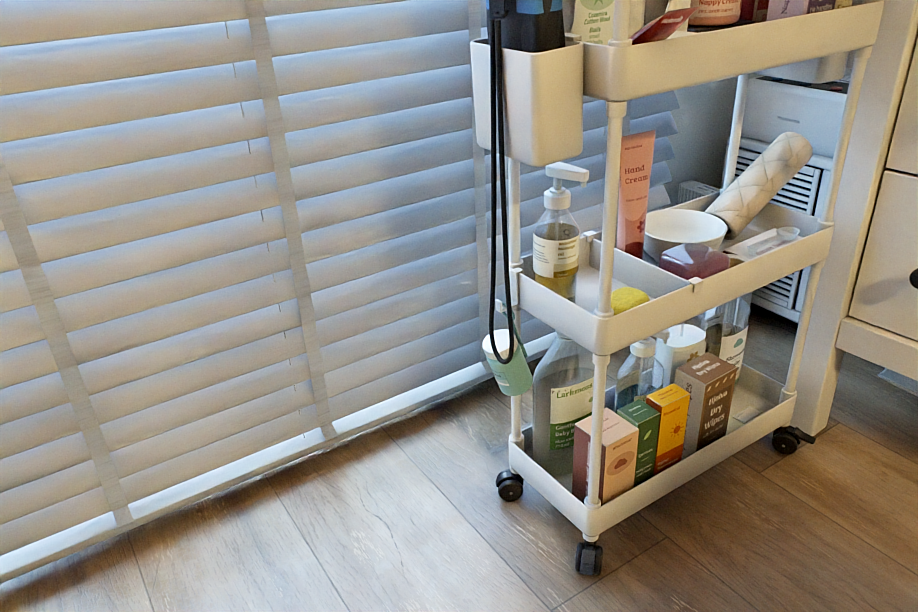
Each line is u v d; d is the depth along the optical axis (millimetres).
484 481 1024
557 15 591
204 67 807
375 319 1047
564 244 764
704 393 890
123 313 837
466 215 1060
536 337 1248
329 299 998
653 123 1222
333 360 1034
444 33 955
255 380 982
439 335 1142
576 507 854
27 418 840
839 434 1079
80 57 727
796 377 995
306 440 1064
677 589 849
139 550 939
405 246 1034
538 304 792
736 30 649
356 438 1121
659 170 1275
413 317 1101
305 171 912
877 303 938
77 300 819
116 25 724
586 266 906
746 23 777
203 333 918
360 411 1120
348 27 864
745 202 925
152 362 886
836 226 934
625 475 853
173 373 917
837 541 901
